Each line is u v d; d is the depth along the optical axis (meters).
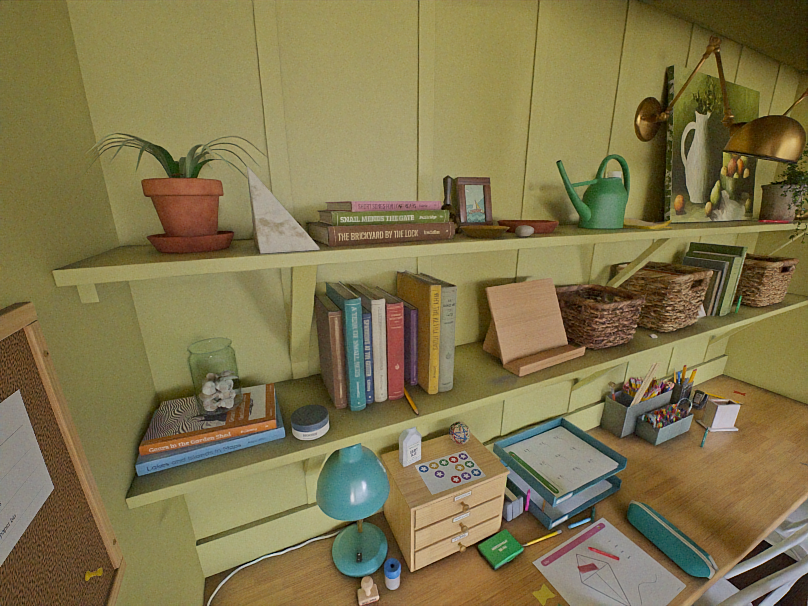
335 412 0.657
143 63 0.534
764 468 1.117
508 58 0.794
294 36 0.609
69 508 0.319
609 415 1.317
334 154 0.693
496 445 1.090
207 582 0.798
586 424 1.322
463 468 0.864
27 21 0.370
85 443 0.384
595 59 0.899
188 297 0.652
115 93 0.529
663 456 1.187
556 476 0.993
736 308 1.209
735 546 0.861
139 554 0.477
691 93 1.045
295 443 0.572
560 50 0.847
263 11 0.575
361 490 0.660
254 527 0.827
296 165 0.669
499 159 0.858
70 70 0.470
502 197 0.893
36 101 0.374
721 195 1.181
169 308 0.643
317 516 0.898
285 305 0.728
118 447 0.468
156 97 0.552
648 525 0.890
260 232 0.467
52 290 0.363
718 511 0.965
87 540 0.340
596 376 1.141
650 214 1.171
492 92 0.801
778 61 1.264
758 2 1.123
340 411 0.660
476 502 0.838
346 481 0.658
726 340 1.708
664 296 1.001
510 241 0.618
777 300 1.300
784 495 1.008
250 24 0.578
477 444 0.951
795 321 1.477
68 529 0.312
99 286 0.437
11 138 0.323
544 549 0.873
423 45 0.701
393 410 0.662
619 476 1.104
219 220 0.639
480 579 0.804
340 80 0.660
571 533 0.914
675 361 1.532
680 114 1.032
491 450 1.122
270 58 0.598
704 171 1.120
